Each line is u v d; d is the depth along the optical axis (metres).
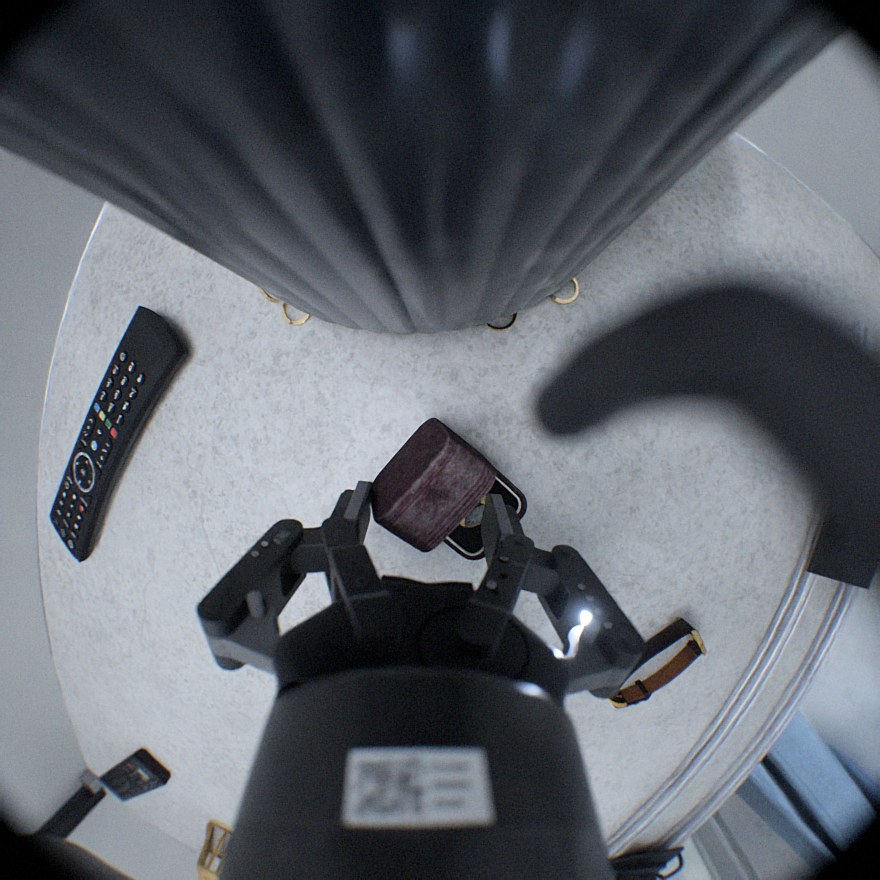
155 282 0.225
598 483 0.220
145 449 0.230
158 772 0.236
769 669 0.203
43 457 0.237
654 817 0.214
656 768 0.228
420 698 0.054
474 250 0.078
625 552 0.221
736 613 0.220
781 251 0.205
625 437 0.218
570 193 0.058
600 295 0.215
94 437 0.209
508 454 0.221
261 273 0.098
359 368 0.222
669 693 0.224
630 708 0.226
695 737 0.226
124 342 0.205
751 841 0.260
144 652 0.240
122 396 0.206
